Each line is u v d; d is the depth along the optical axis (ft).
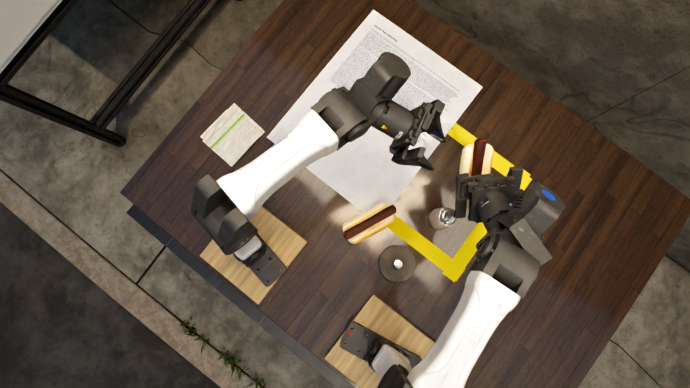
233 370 5.536
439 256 3.194
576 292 3.139
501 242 1.715
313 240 3.226
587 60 3.507
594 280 3.150
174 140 3.358
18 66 3.872
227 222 1.701
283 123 3.363
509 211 1.890
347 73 3.416
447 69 3.409
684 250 5.253
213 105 3.396
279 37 3.473
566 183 3.261
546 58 3.832
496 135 3.325
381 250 3.207
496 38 4.057
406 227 3.229
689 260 5.395
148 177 3.317
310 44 3.460
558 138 3.314
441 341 1.700
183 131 3.368
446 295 3.151
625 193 3.242
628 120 3.824
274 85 3.413
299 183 3.292
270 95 3.401
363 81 1.931
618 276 3.151
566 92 4.076
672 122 3.468
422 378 1.593
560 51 3.629
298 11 3.505
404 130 2.129
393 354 2.367
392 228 3.230
